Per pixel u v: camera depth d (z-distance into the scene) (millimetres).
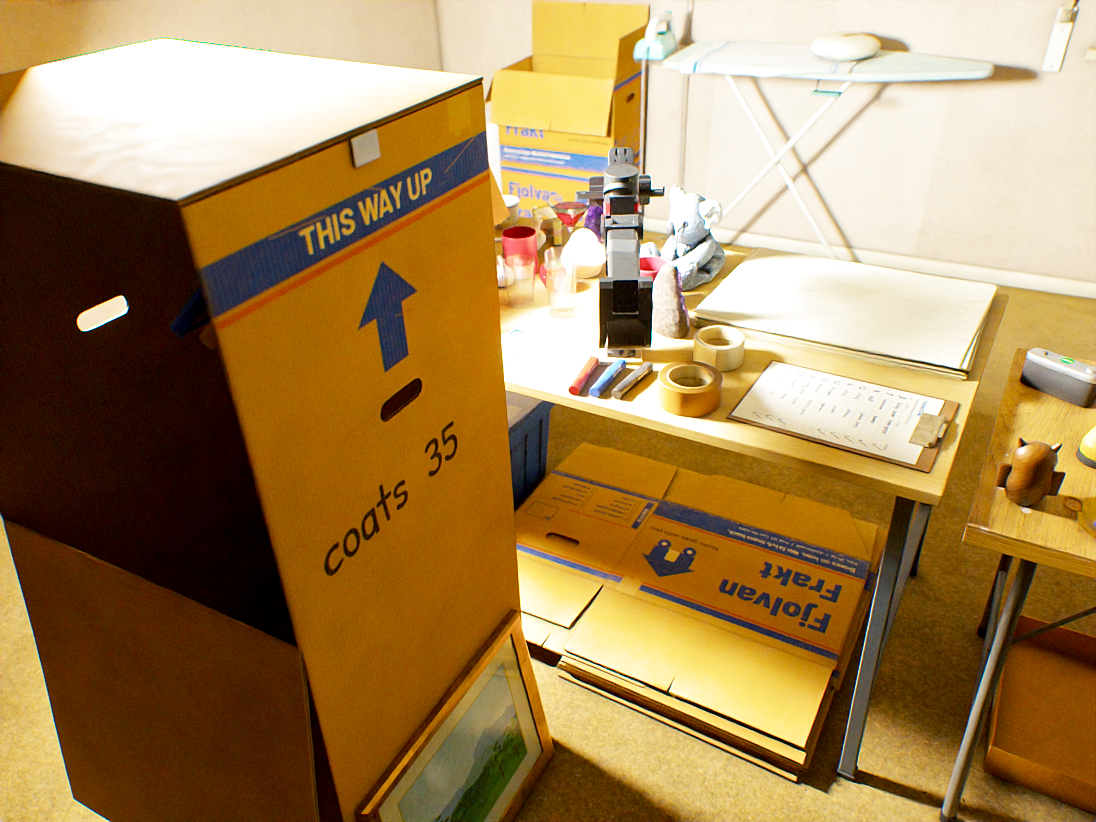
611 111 3657
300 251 986
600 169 3808
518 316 1908
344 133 1002
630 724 1937
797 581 2164
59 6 2753
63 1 2760
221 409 1745
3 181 1295
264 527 1935
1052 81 3229
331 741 1282
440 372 1291
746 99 3756
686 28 3685
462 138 1198
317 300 1028
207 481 1760
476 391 1395
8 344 1356
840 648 1992
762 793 1798
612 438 2830
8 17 2640
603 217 1633
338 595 1208
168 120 1060
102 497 1561
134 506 1624
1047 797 1786
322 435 1093
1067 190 3369
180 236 1566
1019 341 3248
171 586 1749
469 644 1594
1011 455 1505
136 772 1523
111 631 1391
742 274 1975
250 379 967
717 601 2117
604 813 1772
